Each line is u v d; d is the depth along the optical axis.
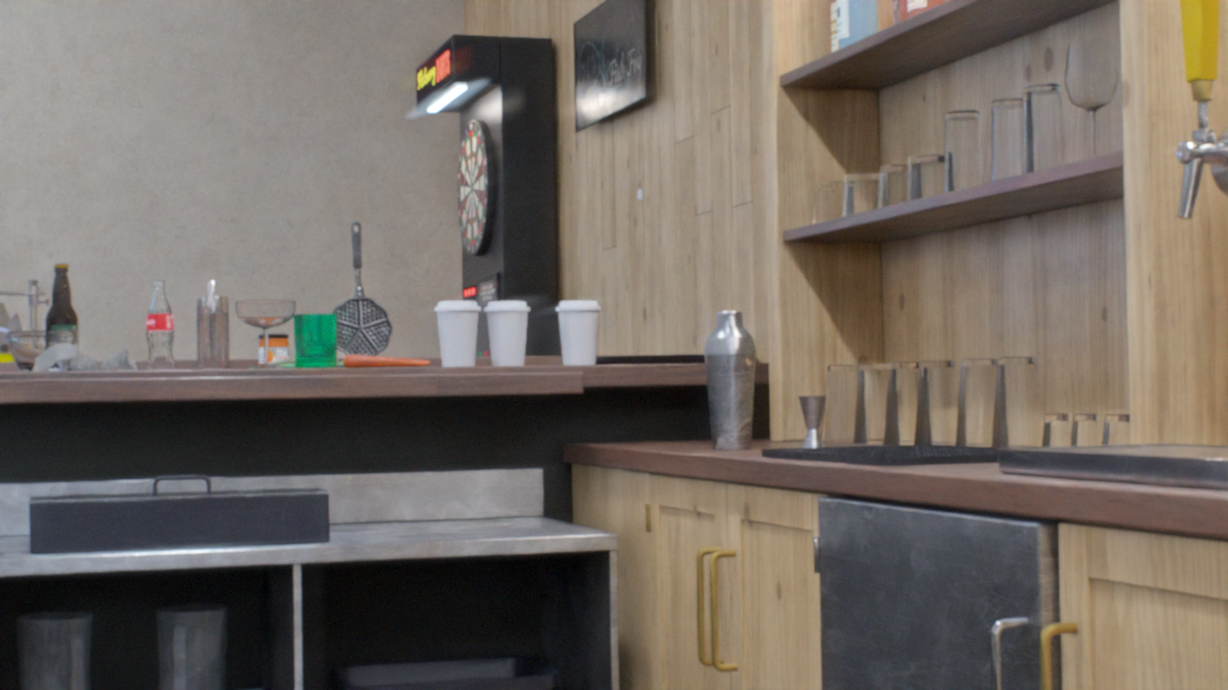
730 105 4.568
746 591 2.851
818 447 2.846
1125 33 2.446
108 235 7.013
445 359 3.766
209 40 7.146
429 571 3.721
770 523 2.739
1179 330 2.406
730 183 4.566
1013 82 3.181
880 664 2.333
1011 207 2.994
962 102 3.359
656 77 5.112
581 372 3.516
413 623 3.709
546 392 3.492
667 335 5.042
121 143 7.037
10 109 6.920
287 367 3.653
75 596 3.516
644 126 5.219
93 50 7.016
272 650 3.419
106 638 3.531
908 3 3.211
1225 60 2.439
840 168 3.667
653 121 5.141
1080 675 1.916
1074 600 1.926
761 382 3.754
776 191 3.627
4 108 6.913
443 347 3.768
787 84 3.601
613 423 3.846
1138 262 2.423
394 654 3.695
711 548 2.934
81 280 6.979
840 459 2.522
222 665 3.594
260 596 3.620
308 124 7.252
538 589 3.788
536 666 3.406
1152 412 2.395
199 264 7.111
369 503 3.659
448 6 7.433
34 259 6.930
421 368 3.546
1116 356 2.882
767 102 3.665
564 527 3.446
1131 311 2.439
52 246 6.951
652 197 5.156
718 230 4.651
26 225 6.925
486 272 6.246
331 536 3.319
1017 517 2.058
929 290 3.492
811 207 3.646
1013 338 3.190
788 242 3.629
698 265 4.796
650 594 3.296
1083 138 2.968
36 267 6.932
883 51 3.266
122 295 7.022
